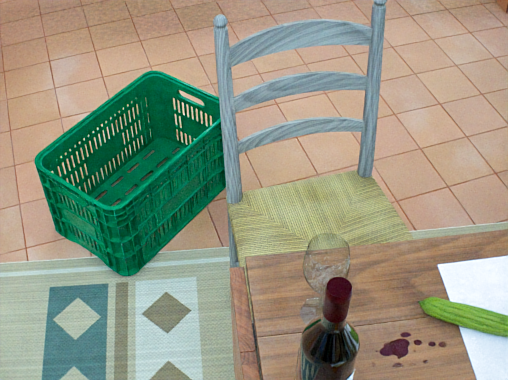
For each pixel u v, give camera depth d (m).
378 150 2.436
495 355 1.021
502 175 2.337
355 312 1.090
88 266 2.102
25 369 1.851
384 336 1.057
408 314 1.084
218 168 2.248
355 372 1.015
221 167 2.256
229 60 1.430
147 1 3.171
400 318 1.079
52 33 3.012
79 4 3.177
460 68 2.768
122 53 2.881
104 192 2.322
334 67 2.779
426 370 1.012
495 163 2.379
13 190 2.339
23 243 2.173
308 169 2.377
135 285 2.050
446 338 1.050
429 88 2.677
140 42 2.938
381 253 1.172
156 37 2.959
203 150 2.111
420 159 2.400
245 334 1.099
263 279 1.141
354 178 1.715
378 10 1.434
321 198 1.672
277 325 1.078
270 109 2.602
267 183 2.335
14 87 2.745
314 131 1.633
